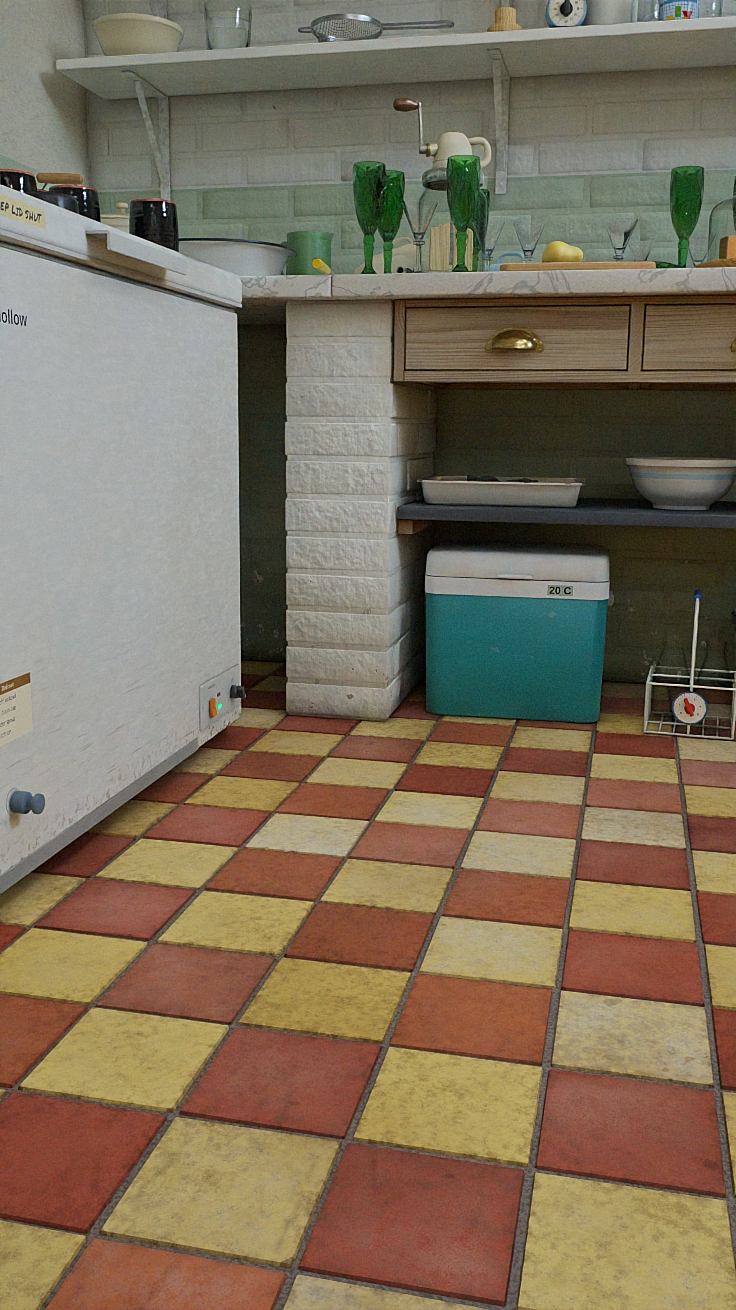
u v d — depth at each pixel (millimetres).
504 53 2345
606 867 1562
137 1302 780
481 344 2118
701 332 2028
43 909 1407
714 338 2025
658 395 2563
